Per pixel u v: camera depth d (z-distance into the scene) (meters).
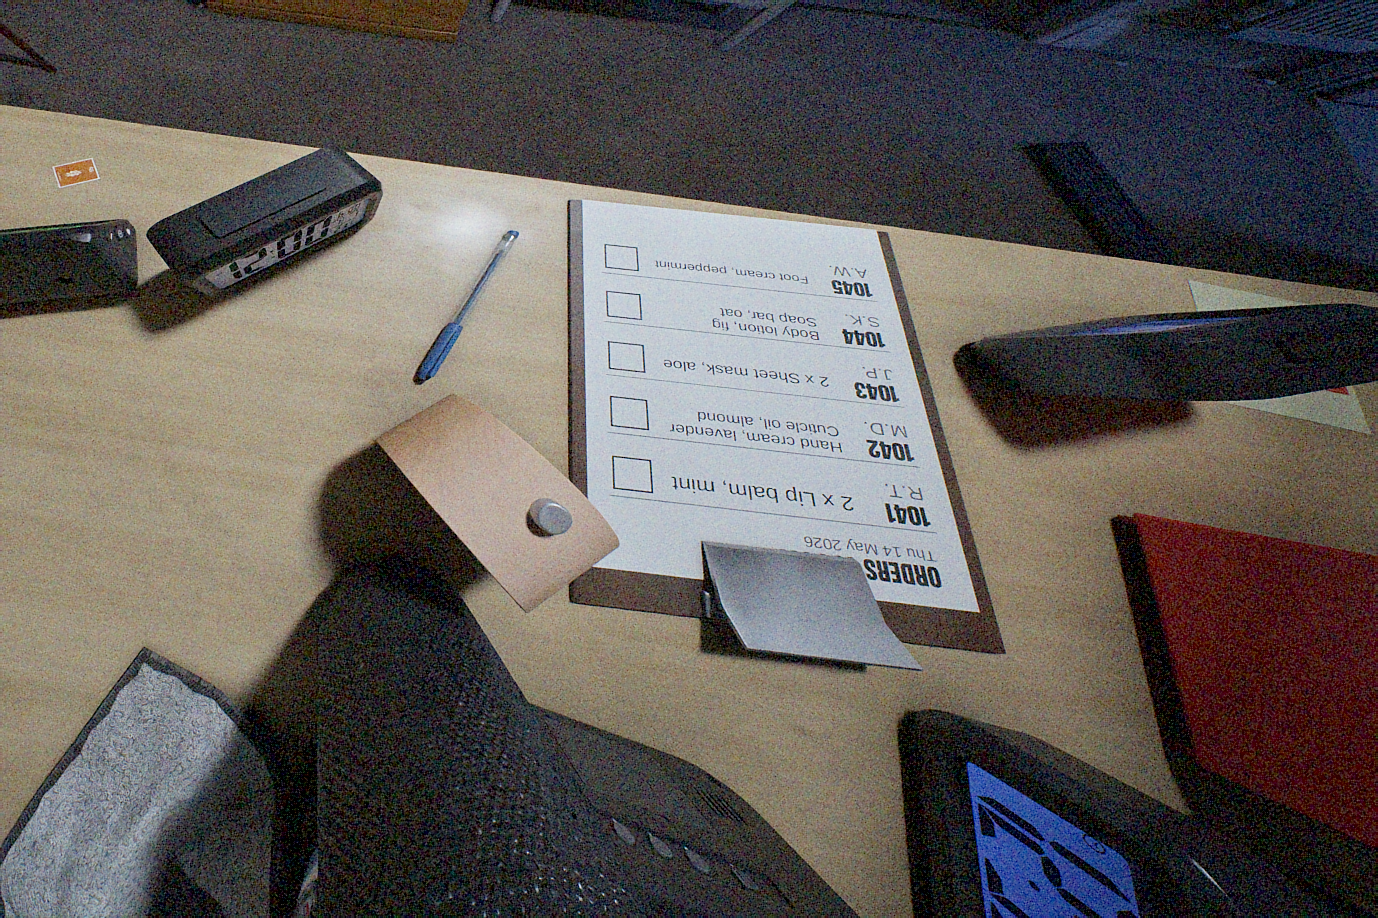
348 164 0.240
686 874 0.150
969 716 0.221
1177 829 0.159
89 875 0.175
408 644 0.159
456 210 0.313
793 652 0.209
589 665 0.225
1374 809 0.175
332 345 0.278
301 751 0.211
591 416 0.264
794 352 0.279
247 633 0.227
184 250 0.220
